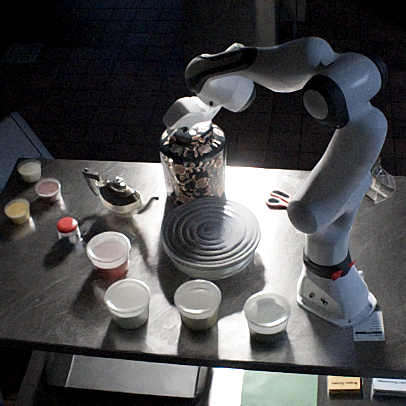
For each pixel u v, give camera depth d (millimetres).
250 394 2651
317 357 2006
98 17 5153
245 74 1847
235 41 4302
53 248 2345
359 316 2080
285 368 2008
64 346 2082
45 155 2984
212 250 2205
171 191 2415
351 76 1659
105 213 2442
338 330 2064
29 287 2236
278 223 2367
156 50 4801
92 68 4699
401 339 2027
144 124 4260
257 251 2290
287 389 2656
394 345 2015
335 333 2058
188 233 2259
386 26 4884
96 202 2481
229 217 2296
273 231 2344
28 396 2701
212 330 2091
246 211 2310
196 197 2389
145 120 4286
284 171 2536
